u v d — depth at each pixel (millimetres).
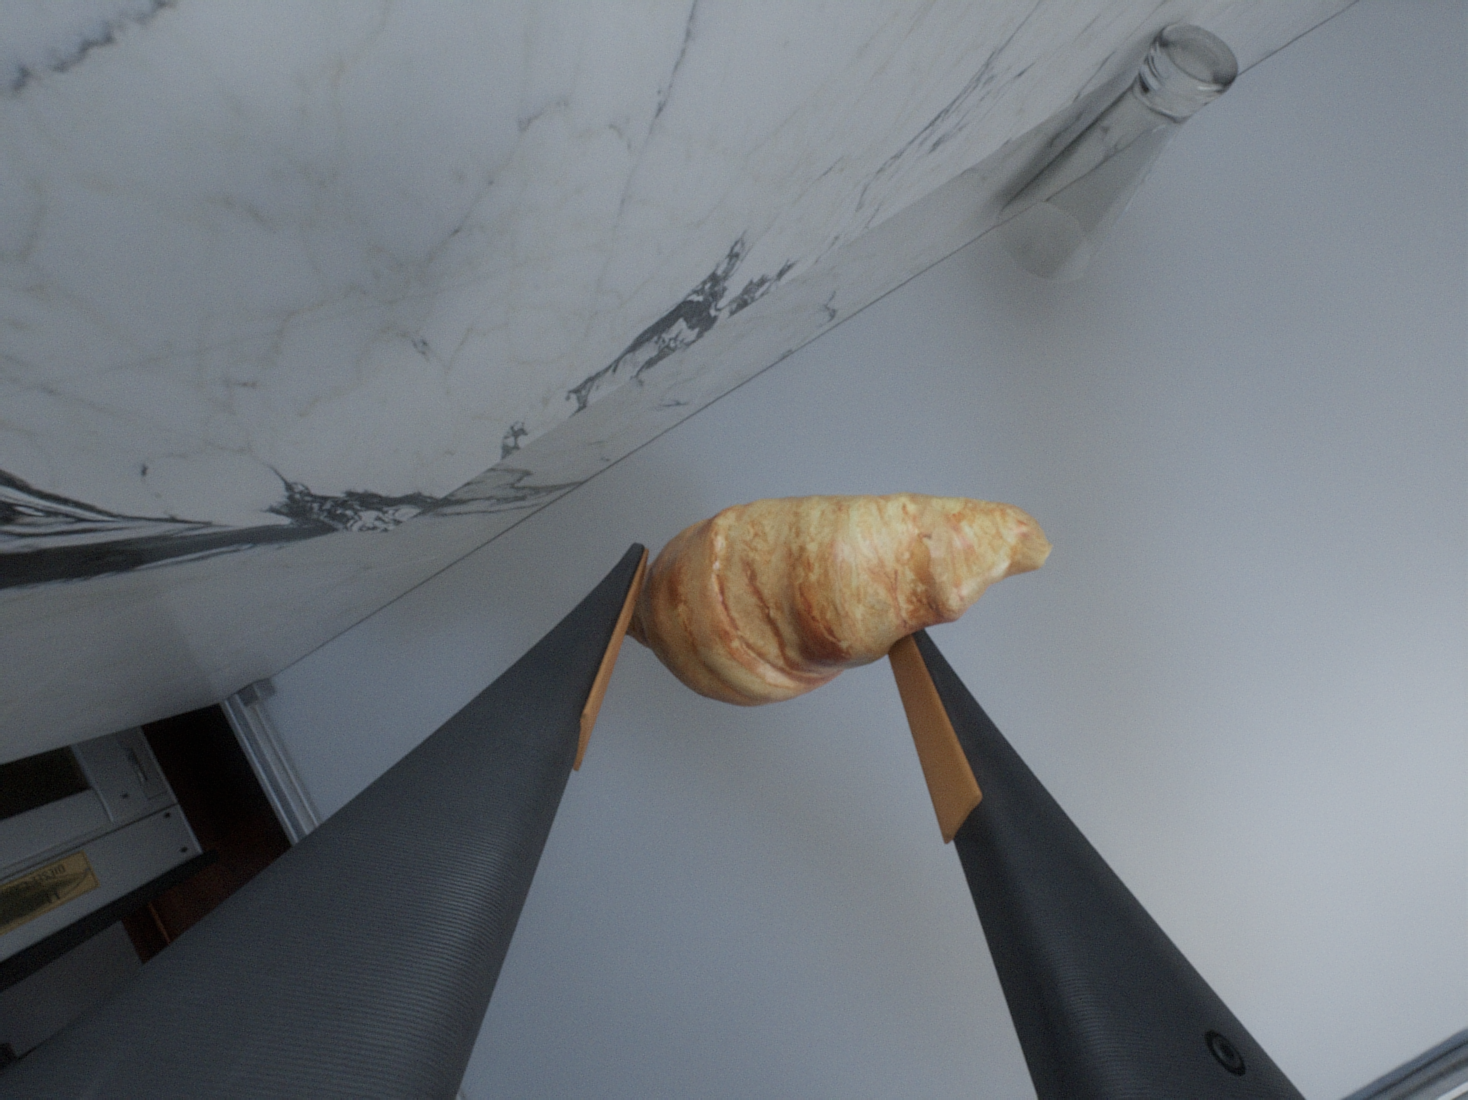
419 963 53
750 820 512
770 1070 502
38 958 399
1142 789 496
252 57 118
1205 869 490
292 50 121
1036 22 264
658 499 530
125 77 110
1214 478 504
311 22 118
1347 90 512
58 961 573
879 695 511
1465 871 479
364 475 297
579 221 215
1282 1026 482
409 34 130
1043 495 511
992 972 496
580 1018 513
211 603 334
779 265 345
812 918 506
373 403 246
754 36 183
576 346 298
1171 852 492
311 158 142
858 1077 498
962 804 96
